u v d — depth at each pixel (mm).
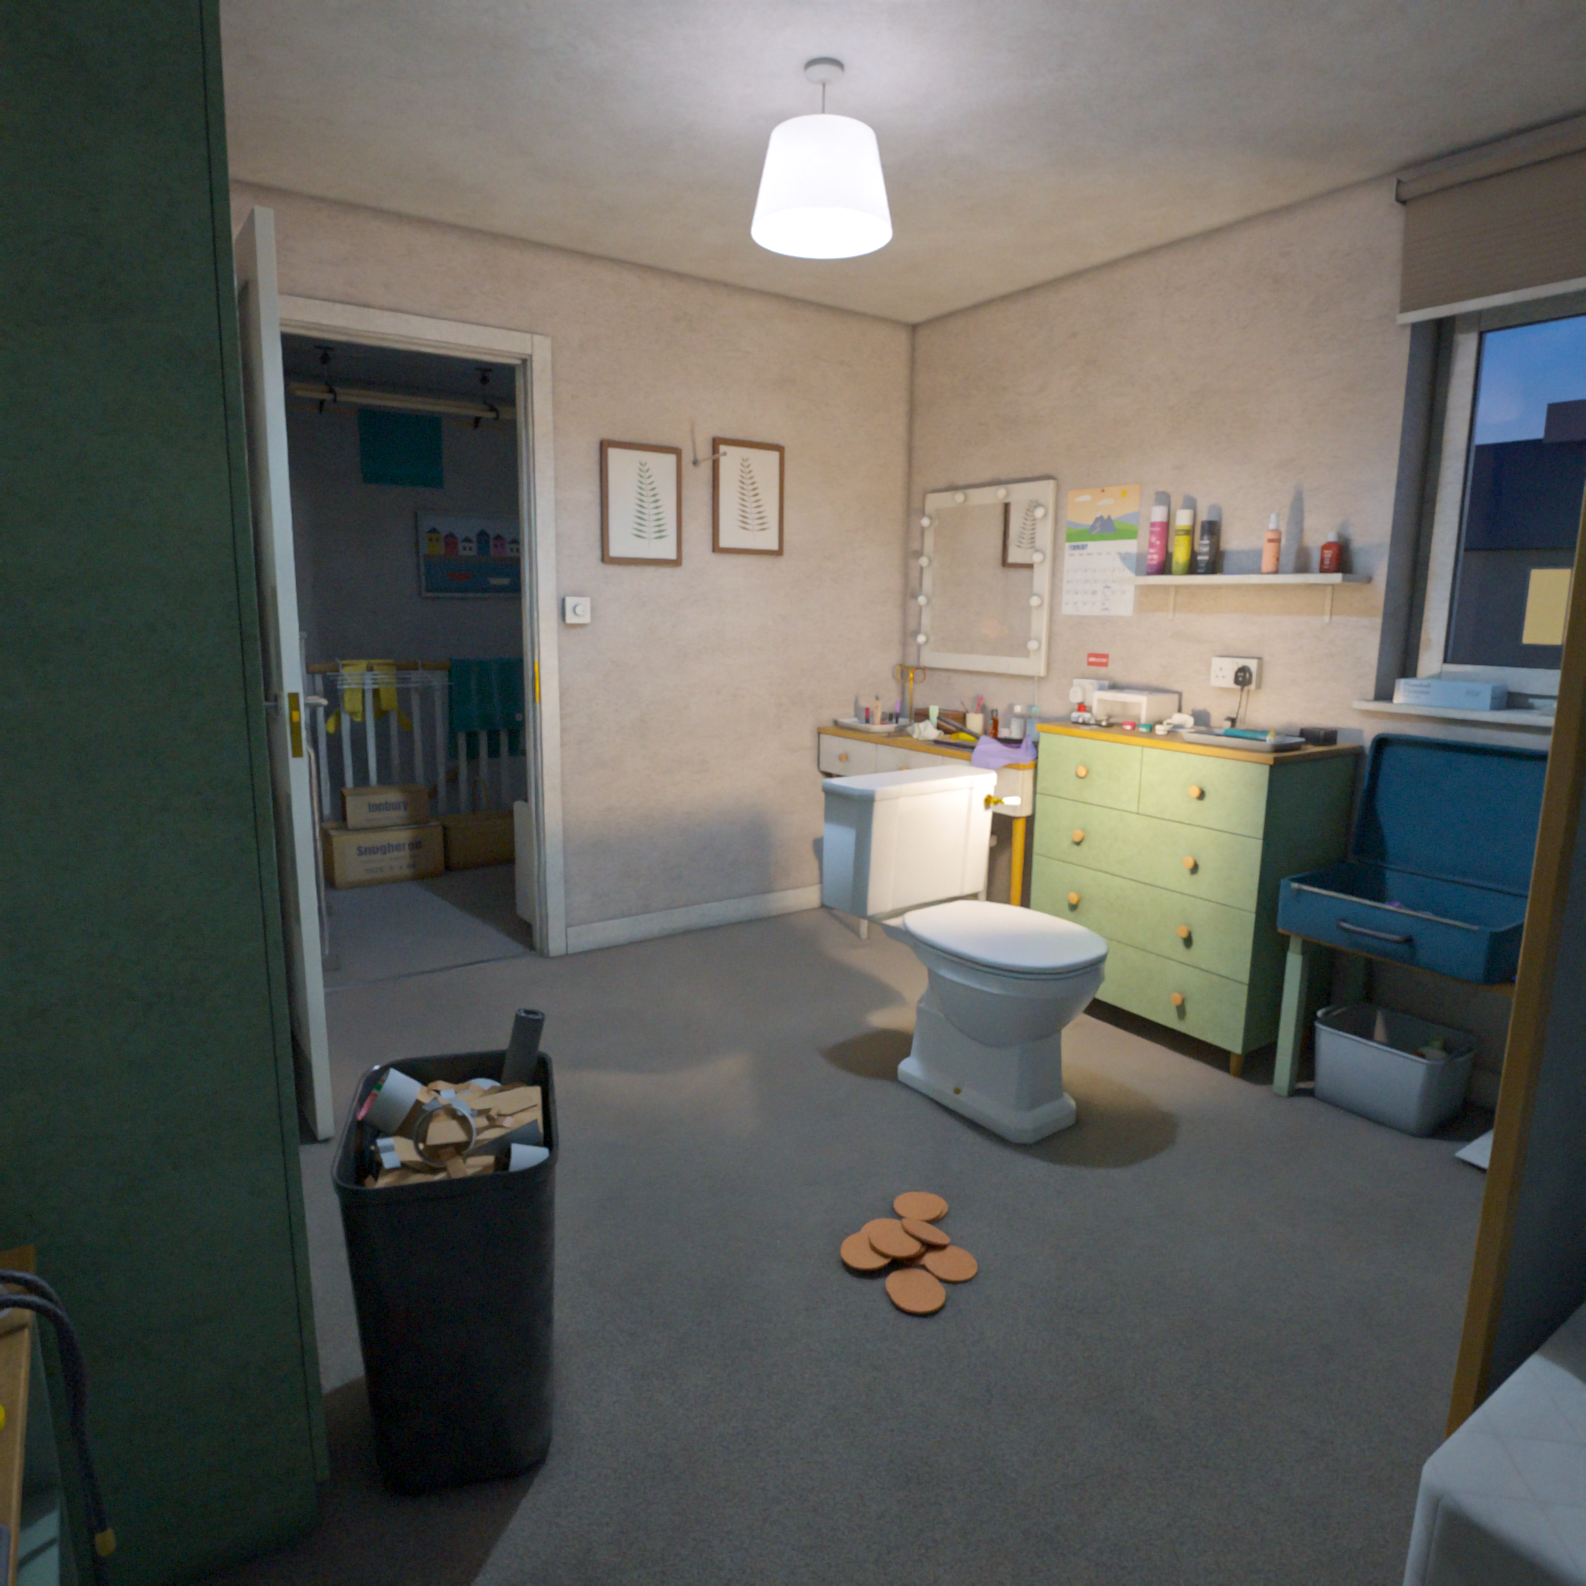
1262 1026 2687
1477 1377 1017
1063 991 2266
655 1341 1709
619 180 2700
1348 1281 1882
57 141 976
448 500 5536
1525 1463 830
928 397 4024
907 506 4183
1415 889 2566
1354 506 2712
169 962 1142
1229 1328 1755
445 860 4705
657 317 3449
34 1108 1087
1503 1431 864
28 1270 999
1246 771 2568
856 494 4029
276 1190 1245
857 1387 1613
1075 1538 1347
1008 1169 2258
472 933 3814
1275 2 1841
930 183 2691
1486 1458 836
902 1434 1520
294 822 2183
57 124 973
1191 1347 1709
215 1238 1213
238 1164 1216
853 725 3982
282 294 2802
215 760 1139
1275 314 2841
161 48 1010
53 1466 1056
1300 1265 1929
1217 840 2653
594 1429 1520
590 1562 1303
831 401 3897
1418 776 2612
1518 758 2427
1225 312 2964
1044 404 3550
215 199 1058
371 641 5421
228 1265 1226
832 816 2592
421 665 4691
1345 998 2790
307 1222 2017
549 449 3293
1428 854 2582
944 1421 1546
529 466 3293
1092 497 3415
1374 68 2056
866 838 2519
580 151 2525
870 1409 1568
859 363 3943
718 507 3668
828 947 3724
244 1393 1258
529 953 3599
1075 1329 1751
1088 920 3031
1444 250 2455
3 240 964
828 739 4032
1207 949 2705
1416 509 2703
